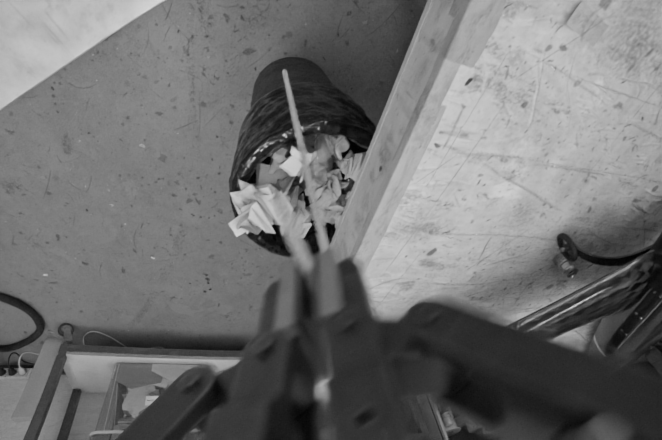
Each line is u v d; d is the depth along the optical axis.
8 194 1.273
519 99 0.483
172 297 1.810
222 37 1.104
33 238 1.421
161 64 1.115
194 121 1.264
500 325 0.069
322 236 0.196
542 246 0.712
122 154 1.281
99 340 1.928
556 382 0.055
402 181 0.537
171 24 1.045
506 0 0.392
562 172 0.590
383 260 0.641
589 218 0.687
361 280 0.109
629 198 0.674
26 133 1.148
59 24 0.452
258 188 0.735
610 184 0.635
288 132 0.698
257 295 1.918
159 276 1.702
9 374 1.861
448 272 0.701
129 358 1.771
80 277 1.610
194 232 1.577
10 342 1.806
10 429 1.710
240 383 0.078
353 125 0.726
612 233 0.740
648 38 0.454
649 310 0.644
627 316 0.725
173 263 1.667
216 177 1.427
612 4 0.415
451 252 0.664
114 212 1.429
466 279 0.728
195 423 0.075
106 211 1.418
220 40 1.109
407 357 0.077
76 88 1.097
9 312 1.663
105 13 0.457
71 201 1.353
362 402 0.058
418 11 1.163
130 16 0.467
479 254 0.685
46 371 1.703
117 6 0.455
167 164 1.347
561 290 0.845
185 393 0.079
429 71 0.464
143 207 1.444
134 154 1.292
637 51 0.464
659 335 0.738
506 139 0.524
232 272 1.776
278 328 0.093
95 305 1.746
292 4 1.082
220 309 1.937
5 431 1.698
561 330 0.667
